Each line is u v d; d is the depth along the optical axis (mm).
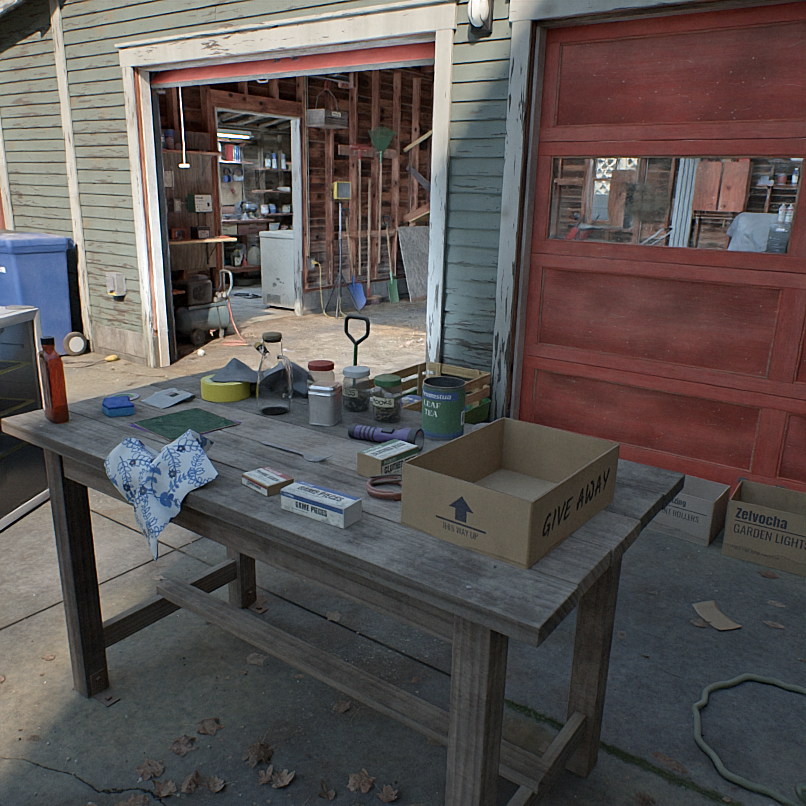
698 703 2047
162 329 5587
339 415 1889
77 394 4895
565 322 3718
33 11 5536
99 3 5077
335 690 2094
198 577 2325
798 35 2877
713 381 3346
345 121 7176
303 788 1752
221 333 6720
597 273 3563
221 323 6629
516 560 1187
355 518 1332
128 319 5704
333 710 2014
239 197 10399
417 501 1290
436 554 1224
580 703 1757
